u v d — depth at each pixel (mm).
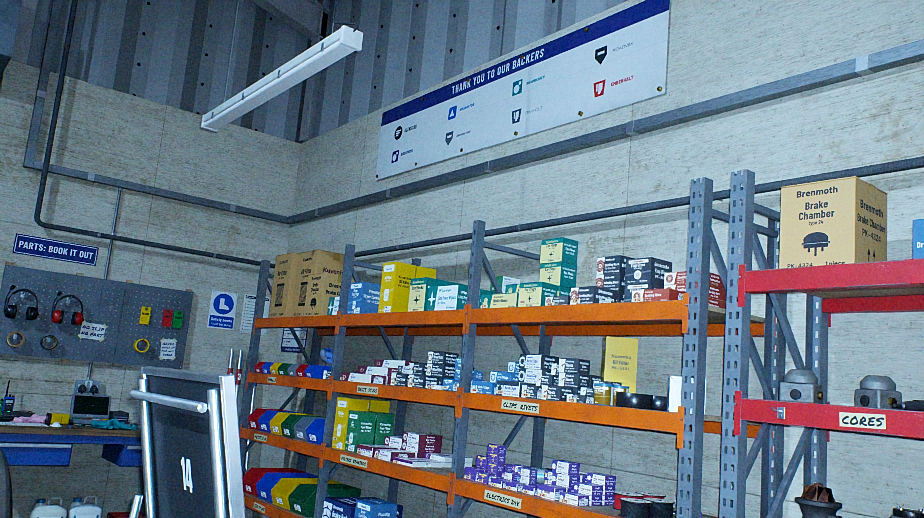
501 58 4391
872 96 2669
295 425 4597
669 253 3227
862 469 2488
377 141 5373
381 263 5051
